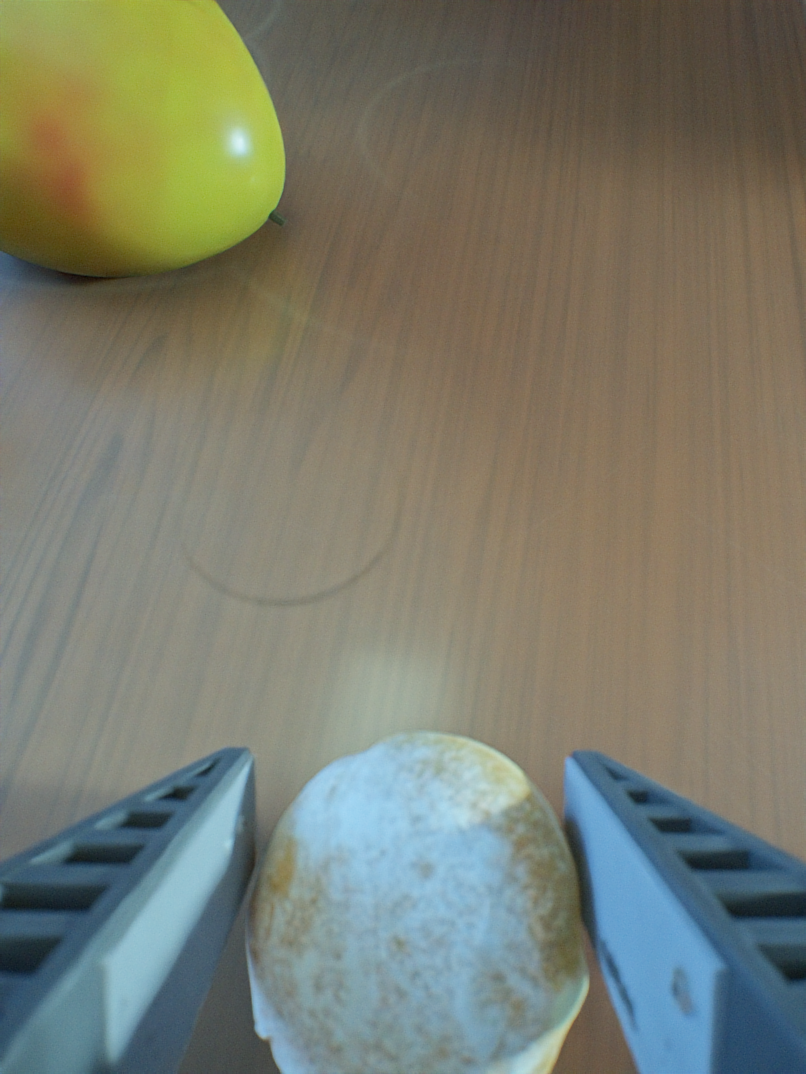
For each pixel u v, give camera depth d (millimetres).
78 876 68
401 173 211
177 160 156
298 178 210
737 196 206
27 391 175
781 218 201
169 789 93
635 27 245
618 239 198
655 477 163
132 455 167
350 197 206
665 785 133
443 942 85
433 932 85
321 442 168
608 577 152
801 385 175
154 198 159
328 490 162
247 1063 114
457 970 83
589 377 176
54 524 159
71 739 137
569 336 182
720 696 140
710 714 139
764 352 179
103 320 186
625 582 151
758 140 217
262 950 96
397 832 91
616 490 161
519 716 139
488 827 91
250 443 168
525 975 85
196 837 80
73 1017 52
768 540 155
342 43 242
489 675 142
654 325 184
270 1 255
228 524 158
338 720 139
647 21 247
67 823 130
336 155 215
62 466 165
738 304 187
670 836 79
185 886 76
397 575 152
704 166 212
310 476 164
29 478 164
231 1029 116
